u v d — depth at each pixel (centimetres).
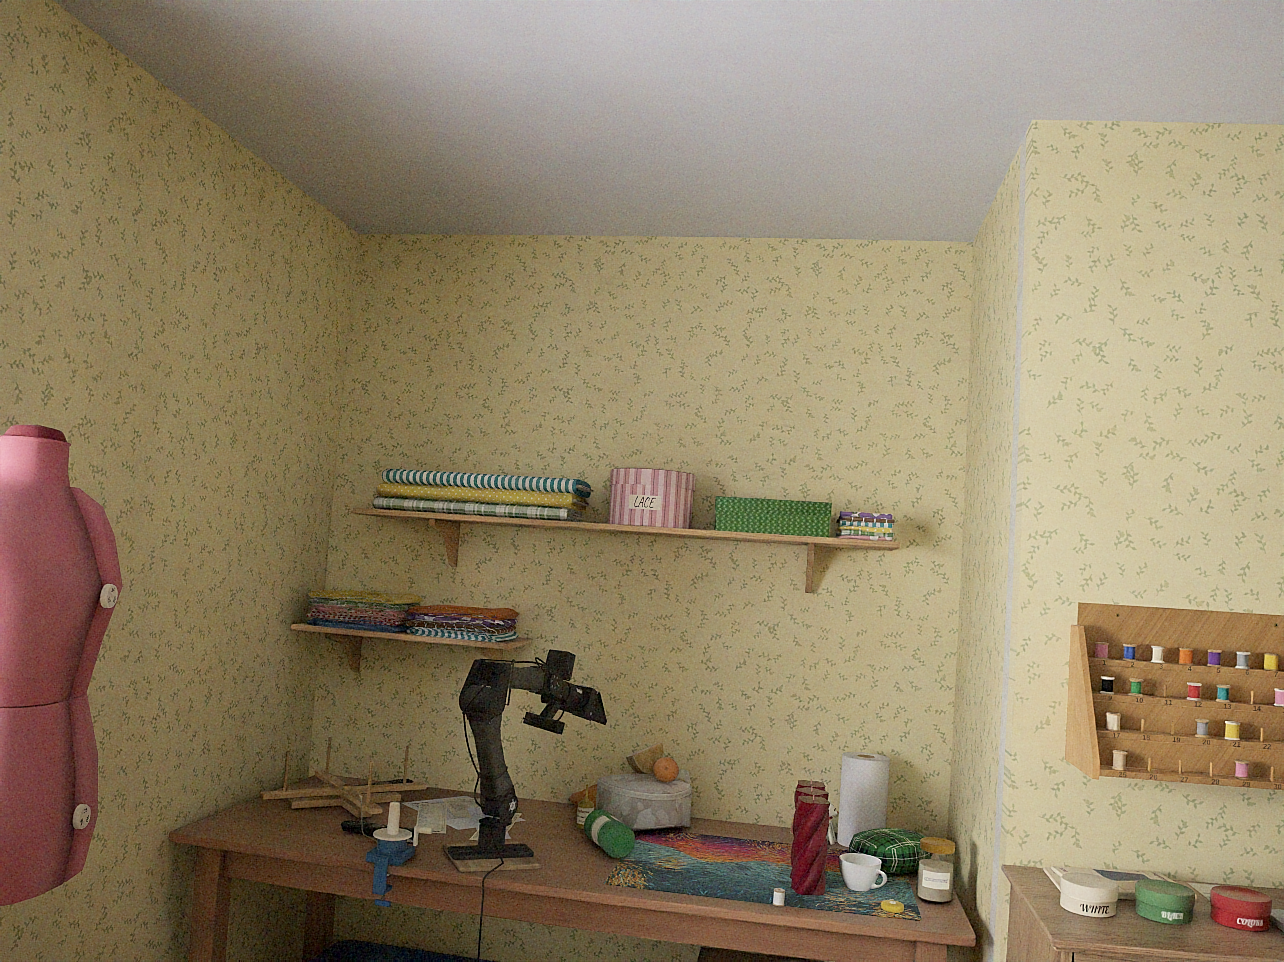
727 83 199.9
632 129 224.6
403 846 218.5
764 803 276.1
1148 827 188.0
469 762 291.1
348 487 305.7
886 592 276.1
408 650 297.5
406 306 308.3
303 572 290.5
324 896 281.5
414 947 288.5
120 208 204.5
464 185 266.0
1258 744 172.8
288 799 255.2
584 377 296.6
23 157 177.6
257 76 209.2
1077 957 150.6
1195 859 186.0
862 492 279.8
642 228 291.0
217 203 238.2
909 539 276.5
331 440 303.3
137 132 207.9
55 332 188.7
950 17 169.7
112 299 204.0
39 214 182.5
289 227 271.8
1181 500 192.8
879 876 231.0
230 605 253.7
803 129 218.3
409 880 221.1
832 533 280.1
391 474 279.7
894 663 273.9
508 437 298.7
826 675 276.7
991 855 205.7
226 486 249.3
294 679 288.2
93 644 148.7
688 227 287.3
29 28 176.3
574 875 217.6
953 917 204.9
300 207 276.8
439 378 304.2
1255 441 191.5
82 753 146.6
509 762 289.1
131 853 218.3
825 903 209.2
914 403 279.8
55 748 139.8
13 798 132.2
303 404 285.3
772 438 285.5
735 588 283.2
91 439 200.3
